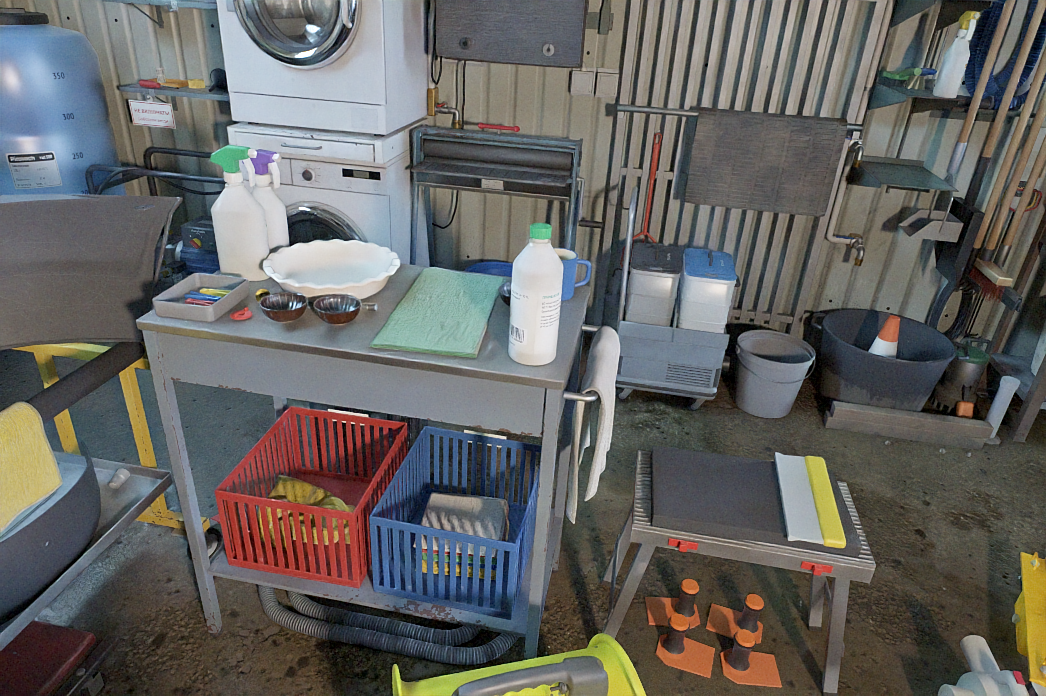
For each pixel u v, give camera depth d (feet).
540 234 3.726
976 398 9.129
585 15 8.057
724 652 5.671
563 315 4.661
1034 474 8.153
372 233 8.783
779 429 8.720
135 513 5.294
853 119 8.518
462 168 8.678
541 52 8.020
